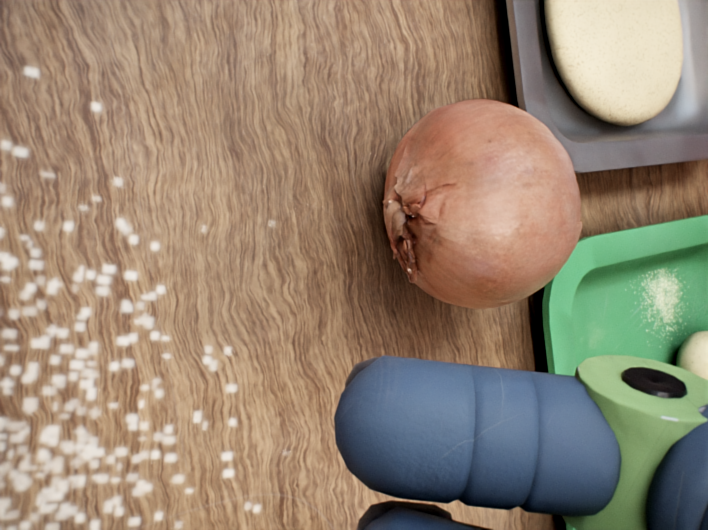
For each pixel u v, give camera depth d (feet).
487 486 0.209
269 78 0.823
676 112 1.262
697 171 1.313
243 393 0.798
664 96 1.178
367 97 0.900
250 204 0.806
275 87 0.827
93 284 0.709
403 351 0.925
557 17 1.043
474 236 0.721
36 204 0.681
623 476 0.209
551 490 0.209
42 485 0.680
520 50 0.963
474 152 0.723
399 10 0.930
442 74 0.970
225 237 0.789
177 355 0.756
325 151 0.863
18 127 0.673
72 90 0.701
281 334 0.826
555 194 0.730
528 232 0.721
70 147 0.699
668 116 1.251
